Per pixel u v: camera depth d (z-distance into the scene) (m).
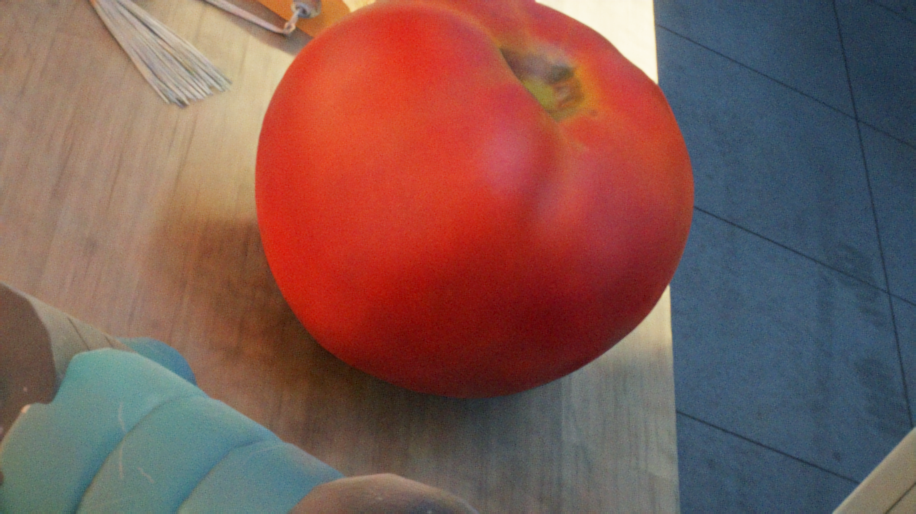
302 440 0.279
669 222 0.274
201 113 0.319
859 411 1.812
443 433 0.294
